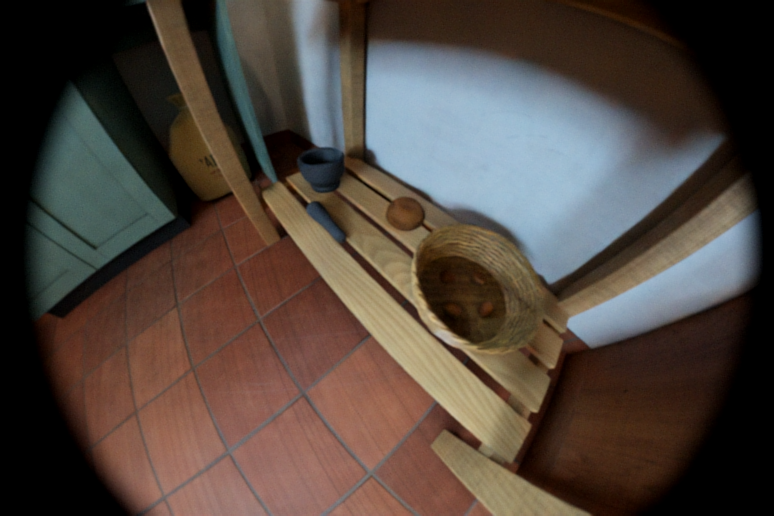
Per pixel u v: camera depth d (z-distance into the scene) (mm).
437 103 386
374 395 399
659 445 103
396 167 618
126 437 189
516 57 223
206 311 453
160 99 480
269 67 755
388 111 498
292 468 275
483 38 234
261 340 437
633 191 202
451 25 248
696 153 103
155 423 242
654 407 149
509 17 184
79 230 252
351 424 354
